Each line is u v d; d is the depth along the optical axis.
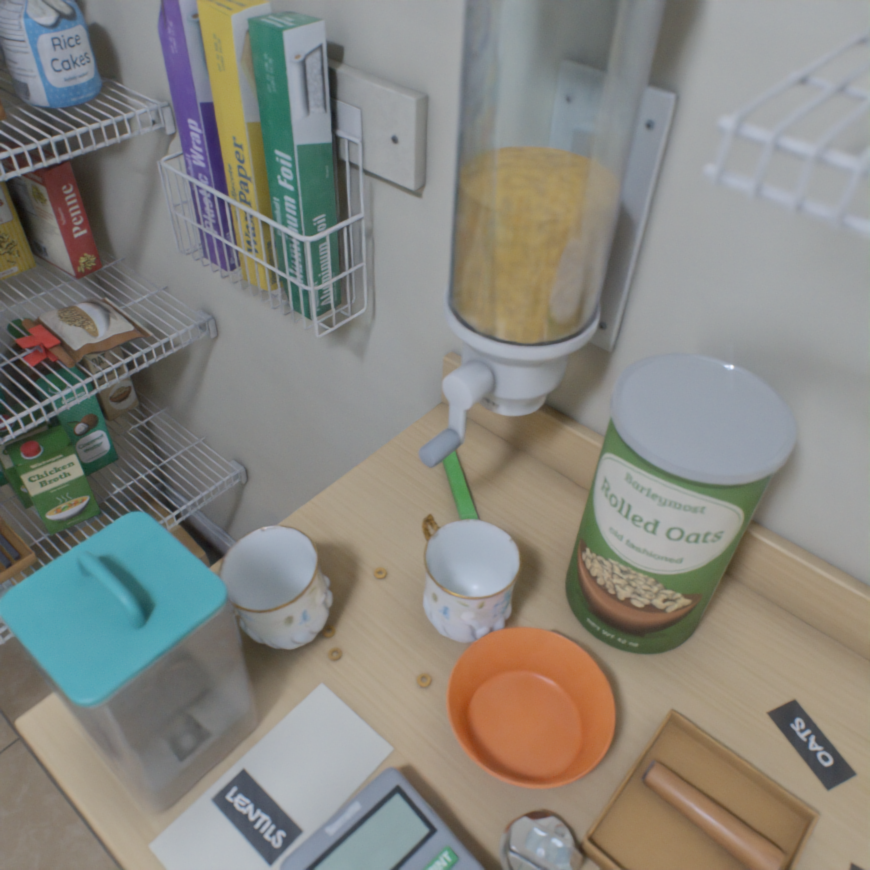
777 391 0.619
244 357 1.238
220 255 0.933
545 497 0.808
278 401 1.239
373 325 0.950
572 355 0.750
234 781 0.586
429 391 0.943
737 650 0.685
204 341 1.309
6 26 0.883
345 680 0.651
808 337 0.577
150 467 1.842
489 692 0.641
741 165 0.544
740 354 0.624
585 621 0.686
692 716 0.639
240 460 1.485
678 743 0.618
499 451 0.855
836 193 0.512
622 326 0.690
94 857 1.372
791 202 0.291
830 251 0.534
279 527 0.644
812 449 0.625
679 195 0.587
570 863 0.527
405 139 0.723
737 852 0.546
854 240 0.519
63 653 0.457
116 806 0.572
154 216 1.192
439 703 0.639
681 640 0.675
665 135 0.563
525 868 0.538
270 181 0.788
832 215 0.286
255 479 1.484
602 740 0.575
